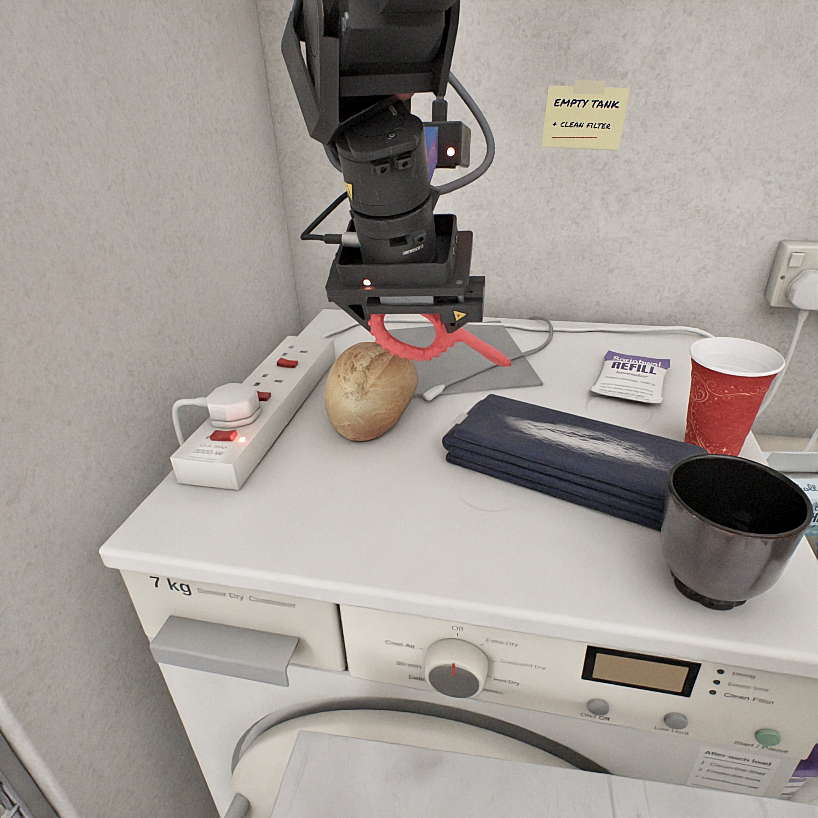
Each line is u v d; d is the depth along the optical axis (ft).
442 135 1.515
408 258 1.343
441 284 1.367
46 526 1.709
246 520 1.729
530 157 2.719
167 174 2.118
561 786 1.341
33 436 1.638
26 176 1.548
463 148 1.545
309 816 1.305
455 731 1.709
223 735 2.136
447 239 1.481
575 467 1.677
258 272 2.860
